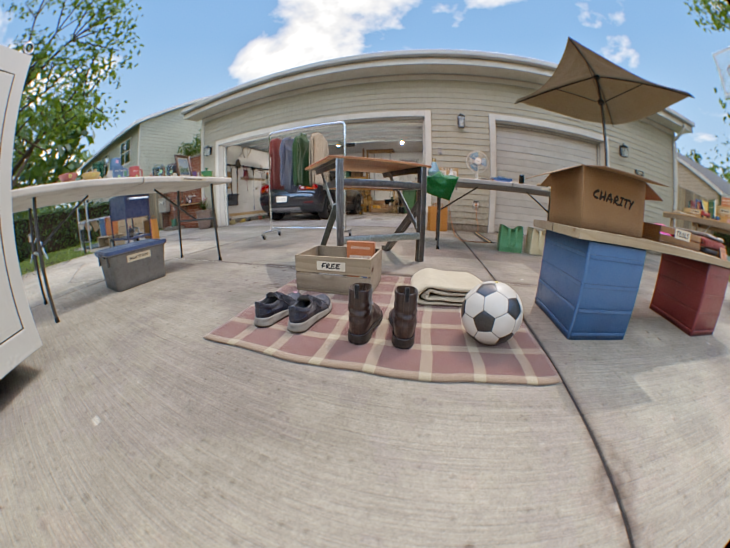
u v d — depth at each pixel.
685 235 0.480
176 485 0.285
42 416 0.257
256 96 4.538
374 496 0.326
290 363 0.722
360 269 1.206
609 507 0.162
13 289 0.304
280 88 4.305
